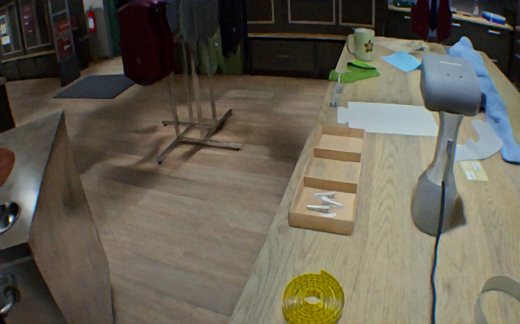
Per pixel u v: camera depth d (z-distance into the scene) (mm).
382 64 1491
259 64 4353
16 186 866
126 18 2302
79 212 1340
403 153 860
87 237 1381
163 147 3059
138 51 2392
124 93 4428
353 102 1142
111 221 2234
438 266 543
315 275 550
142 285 1769
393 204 698
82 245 1249
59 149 1203
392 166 815
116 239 2082
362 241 620
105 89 4677
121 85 4728
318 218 641
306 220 652
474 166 777
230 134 3165
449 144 537
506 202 650
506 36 3442
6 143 1143
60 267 888
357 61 1478
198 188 2505
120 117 3744
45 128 1215
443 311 465
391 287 524
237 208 2288
